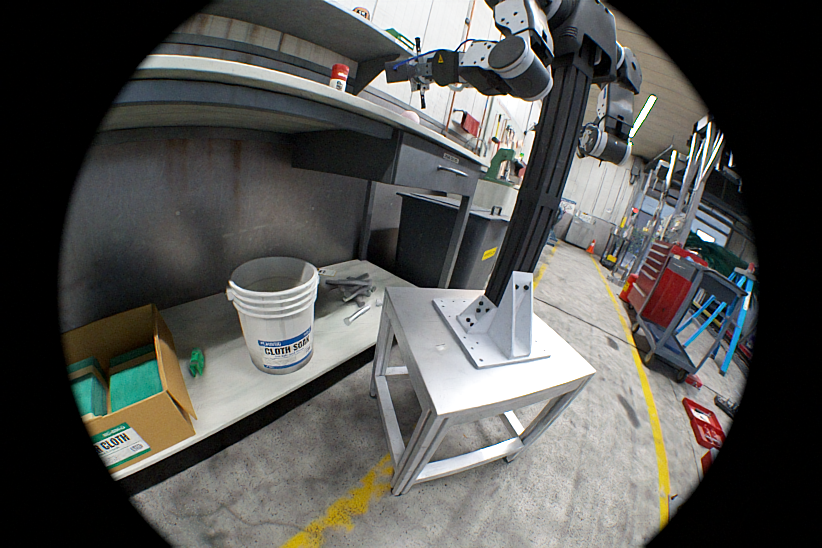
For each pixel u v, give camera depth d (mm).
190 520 307
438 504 534
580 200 6686
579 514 485
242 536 336
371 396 843
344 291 977
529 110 2744
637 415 885
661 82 1744
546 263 3469
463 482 603
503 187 1436
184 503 337
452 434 760
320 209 1097
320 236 1169
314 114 323
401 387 920
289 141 770
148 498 288
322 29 541
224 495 409
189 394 437
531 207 413
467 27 1156
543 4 186
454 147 617
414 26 900
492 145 2194
